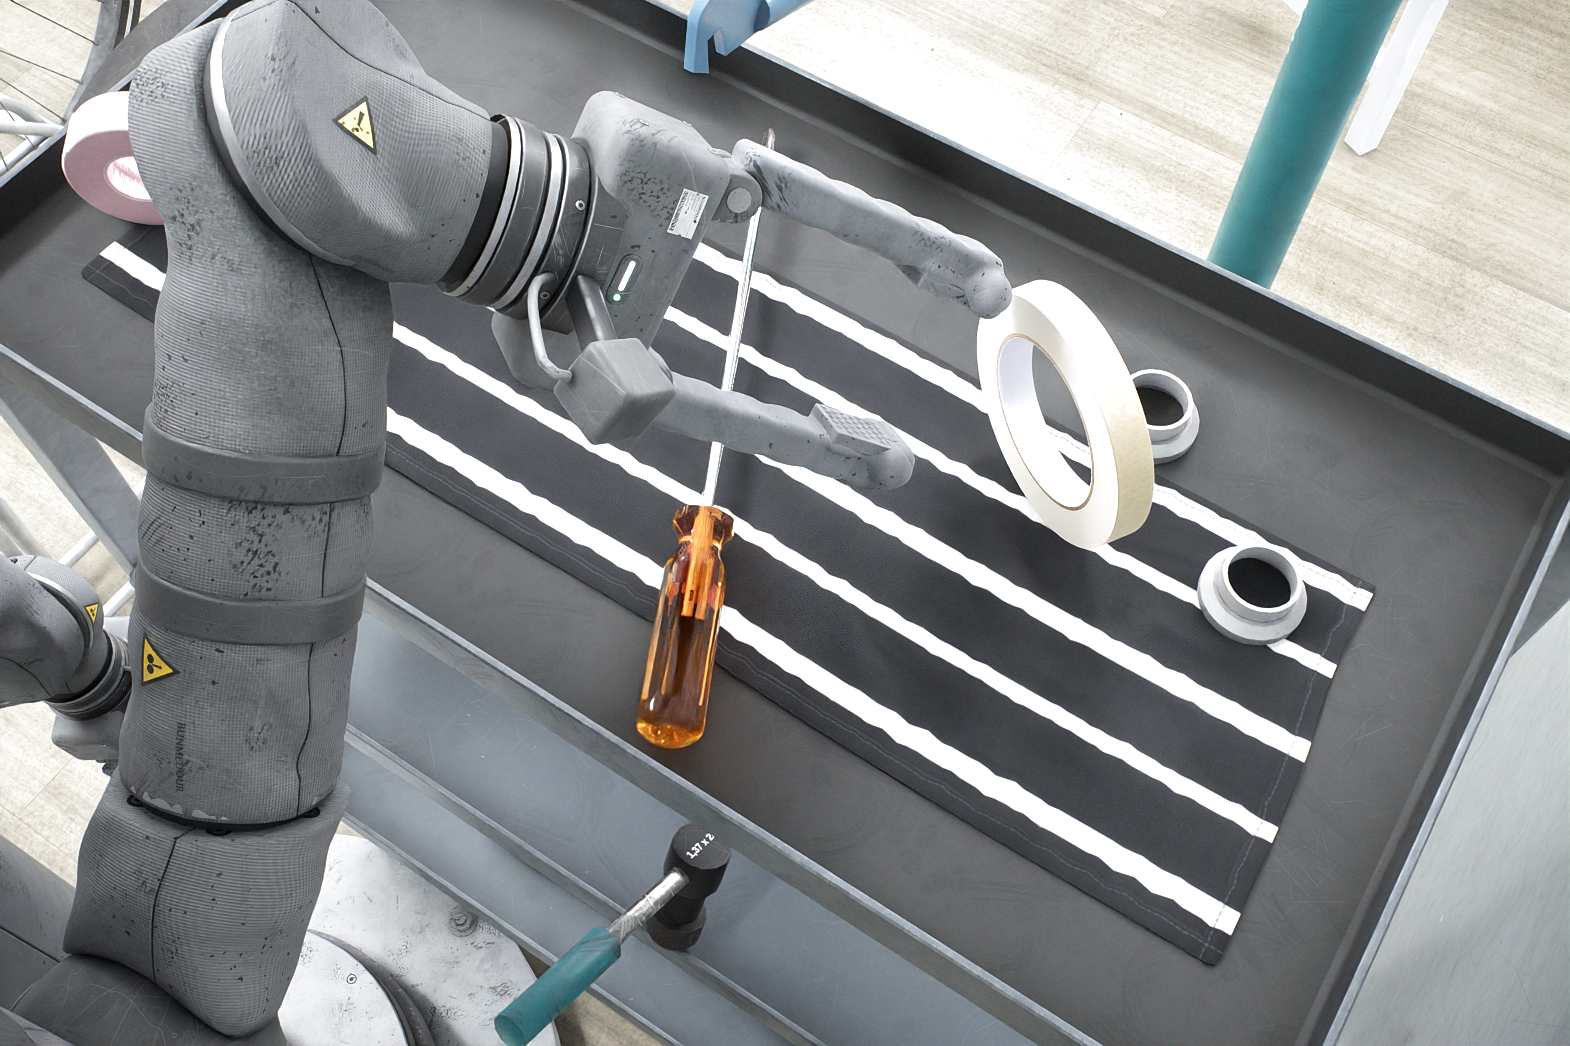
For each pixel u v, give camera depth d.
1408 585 0.675
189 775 0.496
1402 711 0.644
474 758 0.954
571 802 0.941
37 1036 0.456
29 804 1.503
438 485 0.692
